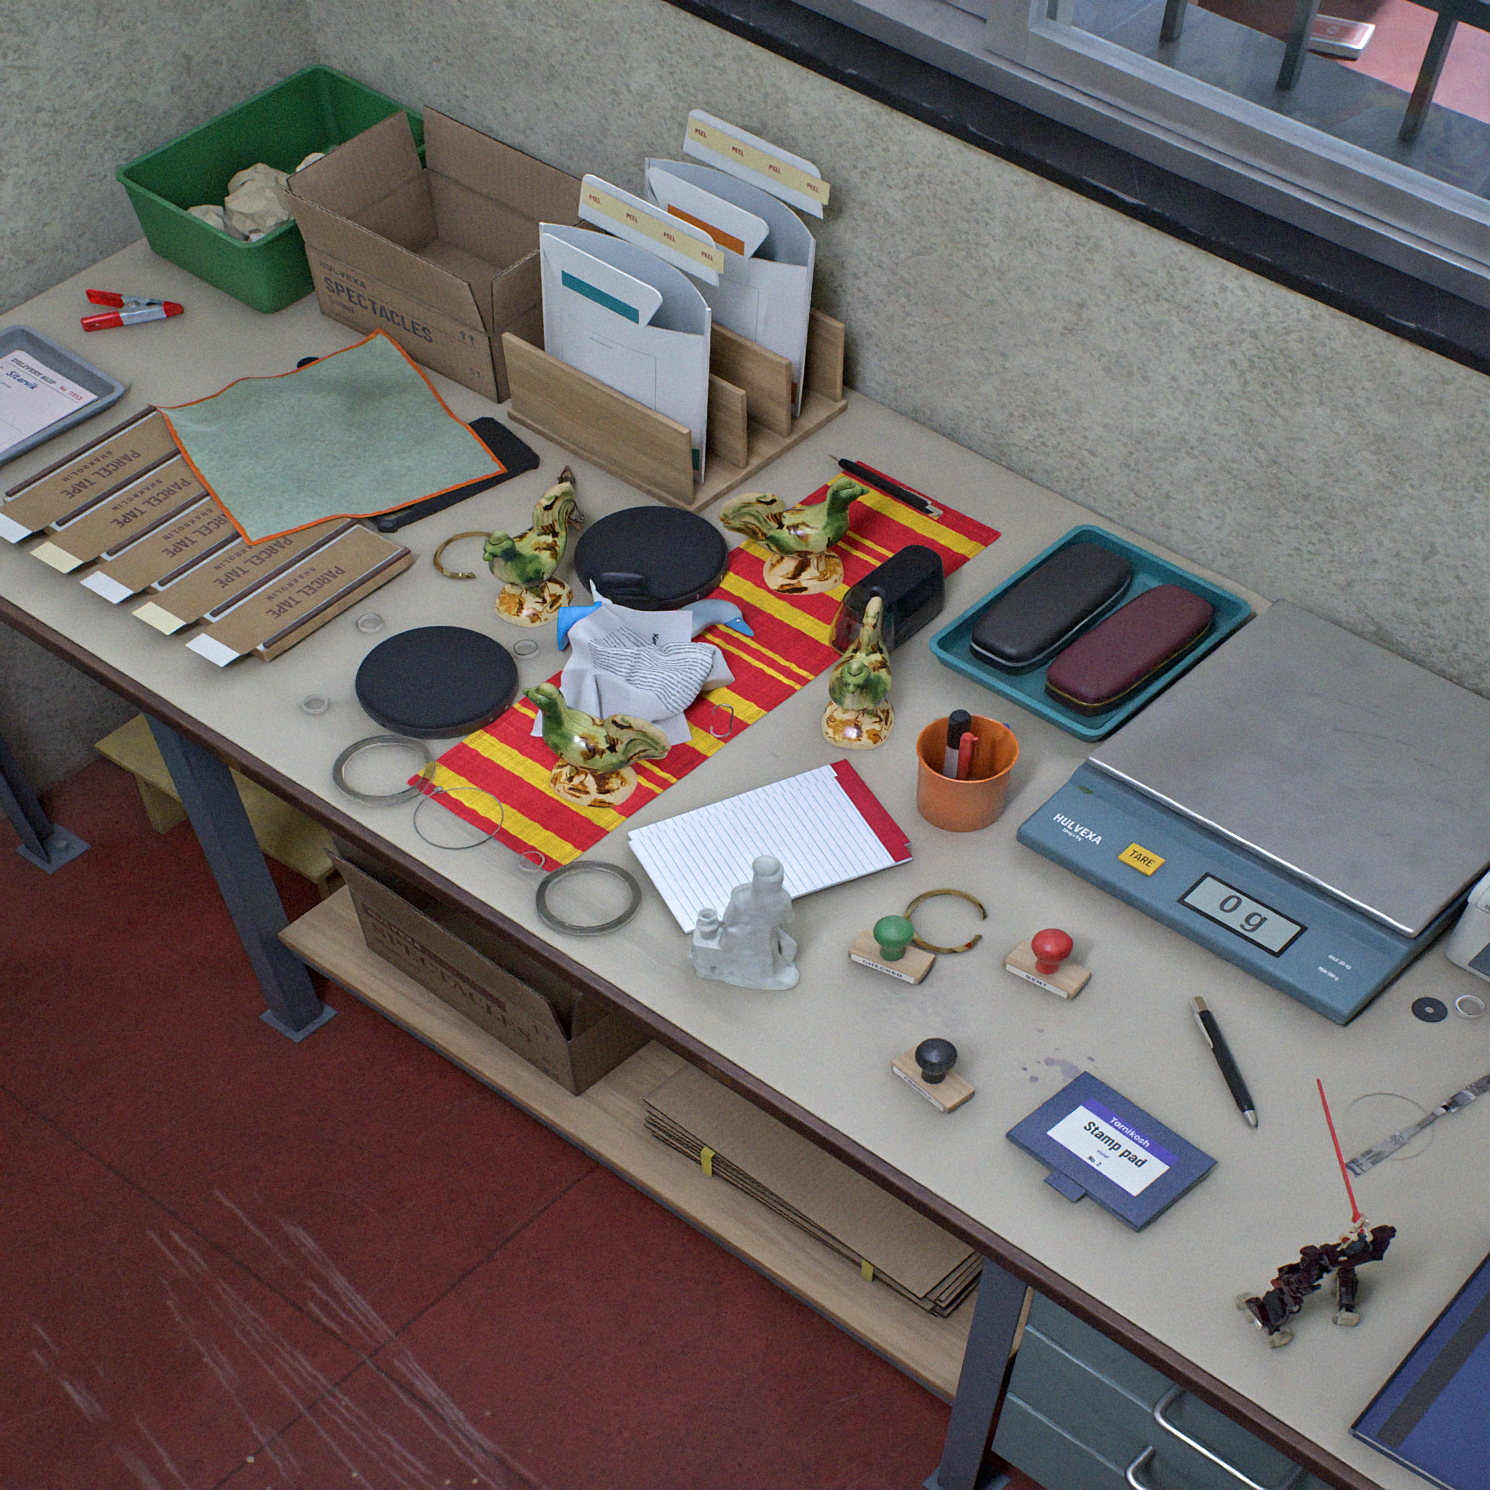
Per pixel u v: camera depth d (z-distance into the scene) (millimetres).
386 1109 2740
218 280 2394
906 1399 2532
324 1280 2614
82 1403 2534
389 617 2154
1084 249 2012
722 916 1944
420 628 2114
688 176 2177
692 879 1966
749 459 2257
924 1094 1846
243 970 2854
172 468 2232
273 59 2495
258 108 2437
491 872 1983
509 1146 2711
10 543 2207
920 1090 1847
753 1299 2599
